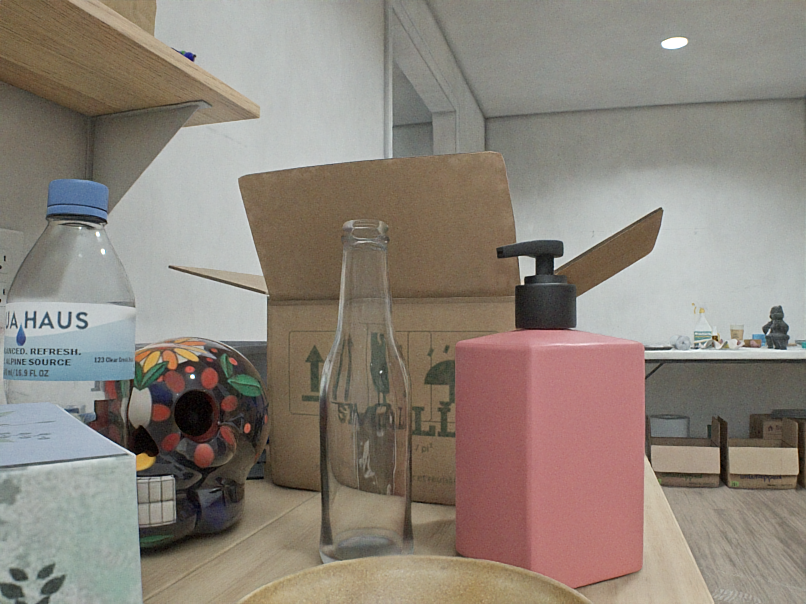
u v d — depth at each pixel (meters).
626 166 4.130
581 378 0.310
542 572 0.297
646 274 4.078
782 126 3.872
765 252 3.884
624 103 4.059
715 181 3.977
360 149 1.896
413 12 2.527
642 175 4.101
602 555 0.313
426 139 4.502
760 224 3.896
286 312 0.510
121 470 0.124
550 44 3.191
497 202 0.417
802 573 2.051
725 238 3.952
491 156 0.403
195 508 0.367
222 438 0.364
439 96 3.121
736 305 3.923
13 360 0.269
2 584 0.108
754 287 3.896
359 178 0.438
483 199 0.419
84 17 0.548
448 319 0.463
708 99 3.939
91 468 0.120
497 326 0.451
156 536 0.343
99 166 0.829
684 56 3.292
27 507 0.112
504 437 0.317
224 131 1.163
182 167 1.037
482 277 0.447
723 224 3.957
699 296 3.985
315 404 0.498
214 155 1.131
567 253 4.217
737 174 3.941
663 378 4.029
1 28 0.557
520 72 3.569
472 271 0.447
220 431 0.367
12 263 0.701
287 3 1.416
